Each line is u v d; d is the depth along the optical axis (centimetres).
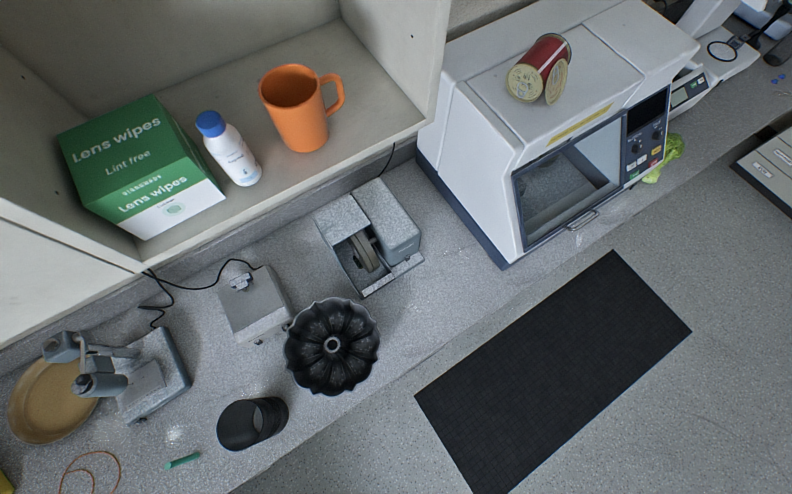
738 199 224.1
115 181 38.9
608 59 81.5
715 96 138.0
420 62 48.3
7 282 36.6
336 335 94.3
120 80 53.0
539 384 179.4
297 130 47.6
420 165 119.9
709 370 183.5
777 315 195.1
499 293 106.3
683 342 189.0
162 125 42.0
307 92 50.7
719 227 216.2
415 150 122.0
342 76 58.9
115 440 90.5
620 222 116.0
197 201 46.8
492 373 181.3
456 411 174.3
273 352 99.2
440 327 102.3
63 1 42.7
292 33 62.0
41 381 95.3
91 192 38.4
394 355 99.1
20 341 90.4
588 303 196.0
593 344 187.3
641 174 103.7
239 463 88.7
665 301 197.8
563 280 202.3
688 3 150.1
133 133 41.6
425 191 120.2
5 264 34.8
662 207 221.5
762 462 167.4
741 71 143.4
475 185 93.0
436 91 51.1
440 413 173.9
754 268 205.9
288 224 115.0
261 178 50.9
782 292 200.3
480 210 97.9
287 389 95.5
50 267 38.1
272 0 55.8
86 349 75.9
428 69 47.4
